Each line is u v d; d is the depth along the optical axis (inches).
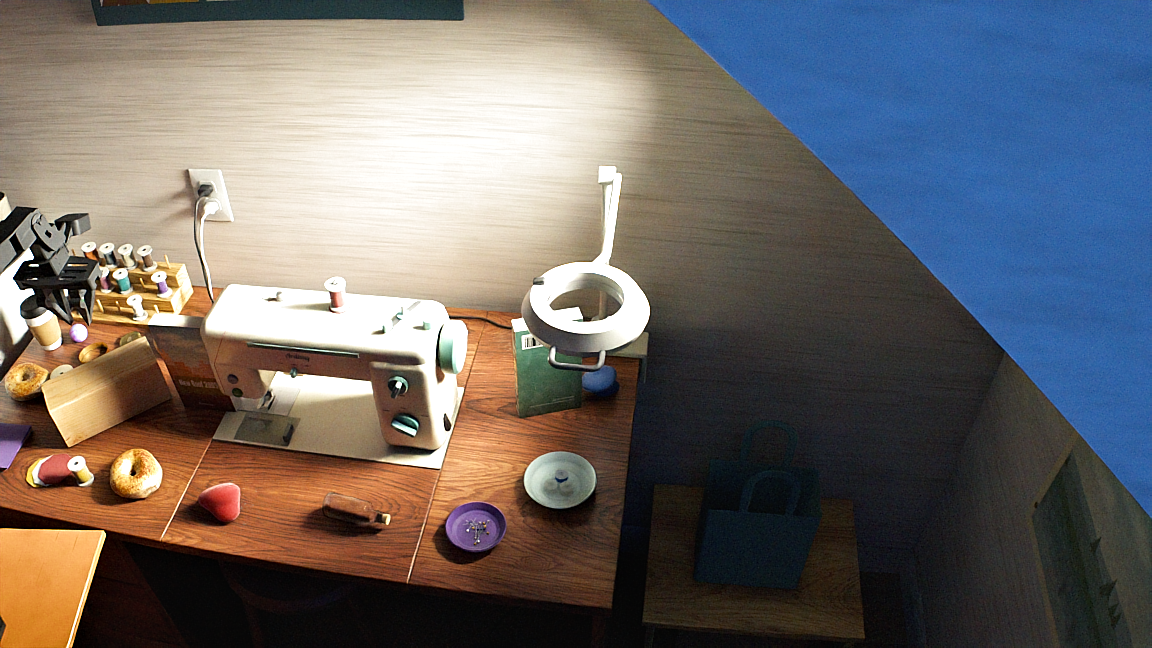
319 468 53.46
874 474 72.13
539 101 53.76
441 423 53.11
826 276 59.46
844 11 3.07
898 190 3.54
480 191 58.82
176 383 55.69
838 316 61.59
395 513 50.98
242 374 52.25
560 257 61.60
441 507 51.35
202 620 63.85
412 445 53.91
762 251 58.88
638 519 80.26
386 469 53.47
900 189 3.54
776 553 63.36
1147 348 3.87
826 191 55.05
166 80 55.81
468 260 62.89
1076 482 47.56
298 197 61.11
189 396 56.38
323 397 57.93
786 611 64.83
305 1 50.41
